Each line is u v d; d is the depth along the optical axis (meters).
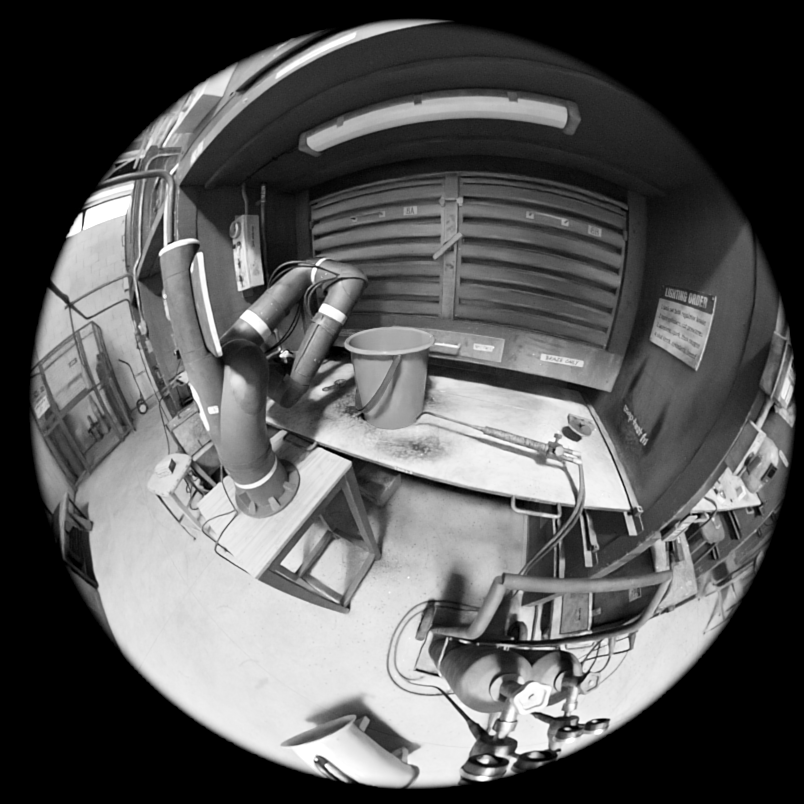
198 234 0.339
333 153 0.365
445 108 0.163
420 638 0.608
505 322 0.692
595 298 0.521
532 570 0.871
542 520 1.013
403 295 0.802
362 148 0.363
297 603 0.778
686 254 0.167
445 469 0.552
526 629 0.562
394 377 0.577
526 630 0.557
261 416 0.386
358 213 0.628
